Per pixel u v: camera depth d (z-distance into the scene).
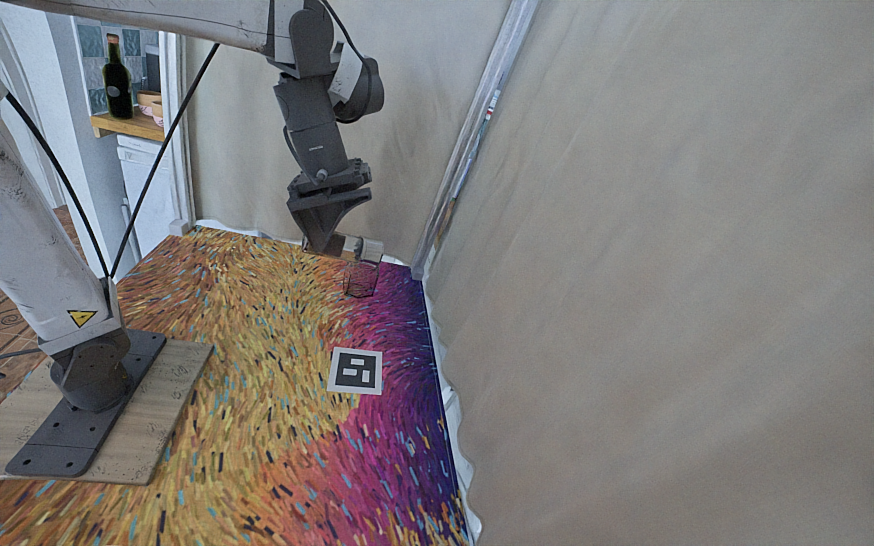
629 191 0.263
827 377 0.111
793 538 0.118
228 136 0.534
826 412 0.112
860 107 0.118
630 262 0.237
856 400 0.104
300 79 0.273
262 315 0.501
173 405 0.327
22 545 0.193
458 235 0.617
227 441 0.332
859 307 0.108
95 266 1.075
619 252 0.249
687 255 0.205
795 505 0.122
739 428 0.139
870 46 0.120
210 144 0.552
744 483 0.140
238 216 0.638
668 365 0.191
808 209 0.133
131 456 0.268
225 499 0.286
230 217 0.635
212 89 0.491
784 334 0.140
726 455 0.144
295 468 0.339
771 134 0.159
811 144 0.140
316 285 0.613
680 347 0.186
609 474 0.209
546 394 0.314
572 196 0.318
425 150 0.643
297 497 0.316
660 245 0.217
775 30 0.153
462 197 0.683
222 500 0.284
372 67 0.316
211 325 0.446
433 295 0.707
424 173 0.673
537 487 0.288
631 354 0.222
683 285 0.202
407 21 0.479
